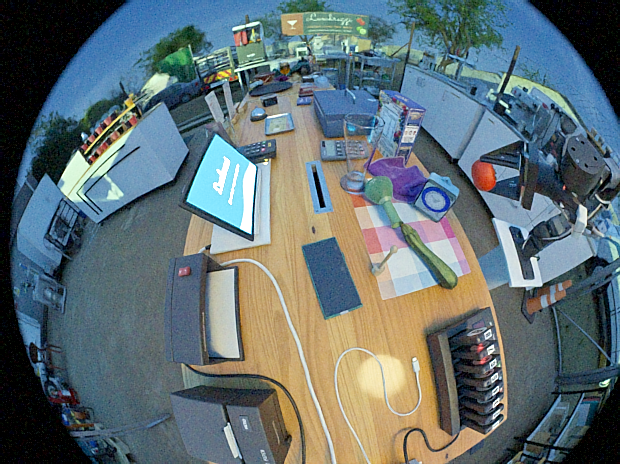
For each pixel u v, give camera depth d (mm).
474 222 1344
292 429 211
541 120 504
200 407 149
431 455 158
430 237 385
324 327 303
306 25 1403
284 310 310
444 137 1592
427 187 343
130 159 987
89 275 1005
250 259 355
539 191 144
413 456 165
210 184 286
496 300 1011
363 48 1769
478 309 304
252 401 181
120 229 1332
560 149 74
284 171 481
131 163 1030
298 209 418
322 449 190
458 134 1367
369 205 423
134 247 1215
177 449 424
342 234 388
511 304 979
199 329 211
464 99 1062
